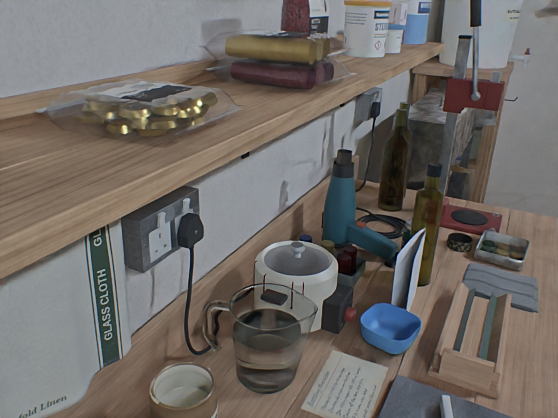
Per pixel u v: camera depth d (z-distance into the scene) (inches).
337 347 36.17
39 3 22.04
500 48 86.01
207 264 39.44
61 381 22.89
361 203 60.68
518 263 46.48
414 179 66.76
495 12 83.10
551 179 103.74
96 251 23.69
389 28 46.03
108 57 26.30
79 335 23.29
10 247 11.45
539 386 33.14
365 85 33.48
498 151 106.65
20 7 21.28
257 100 25.79
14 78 21.72
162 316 33.50
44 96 20.54
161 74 26.72
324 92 28.30
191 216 31.65
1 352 20.43
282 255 37.90
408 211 58.88
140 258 29.13
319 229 53.80
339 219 48.77
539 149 102.92
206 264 39.30
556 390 32.85
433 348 36.37
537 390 32.80
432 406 30.66
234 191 41.28
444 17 89.65
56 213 12.59
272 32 29.25
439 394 31.59
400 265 38.60
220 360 34.56
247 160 42.31
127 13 26.87
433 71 87.66
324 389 32.28
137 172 15.48
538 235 53.98
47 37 22.78
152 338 32.54
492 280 44.55
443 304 41.53
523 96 101.07
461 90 51.36
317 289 35.60
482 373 31.84
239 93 27.33
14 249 11.55
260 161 44.50
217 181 38.48
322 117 55.93
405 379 32.72
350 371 33.87
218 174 38.42
